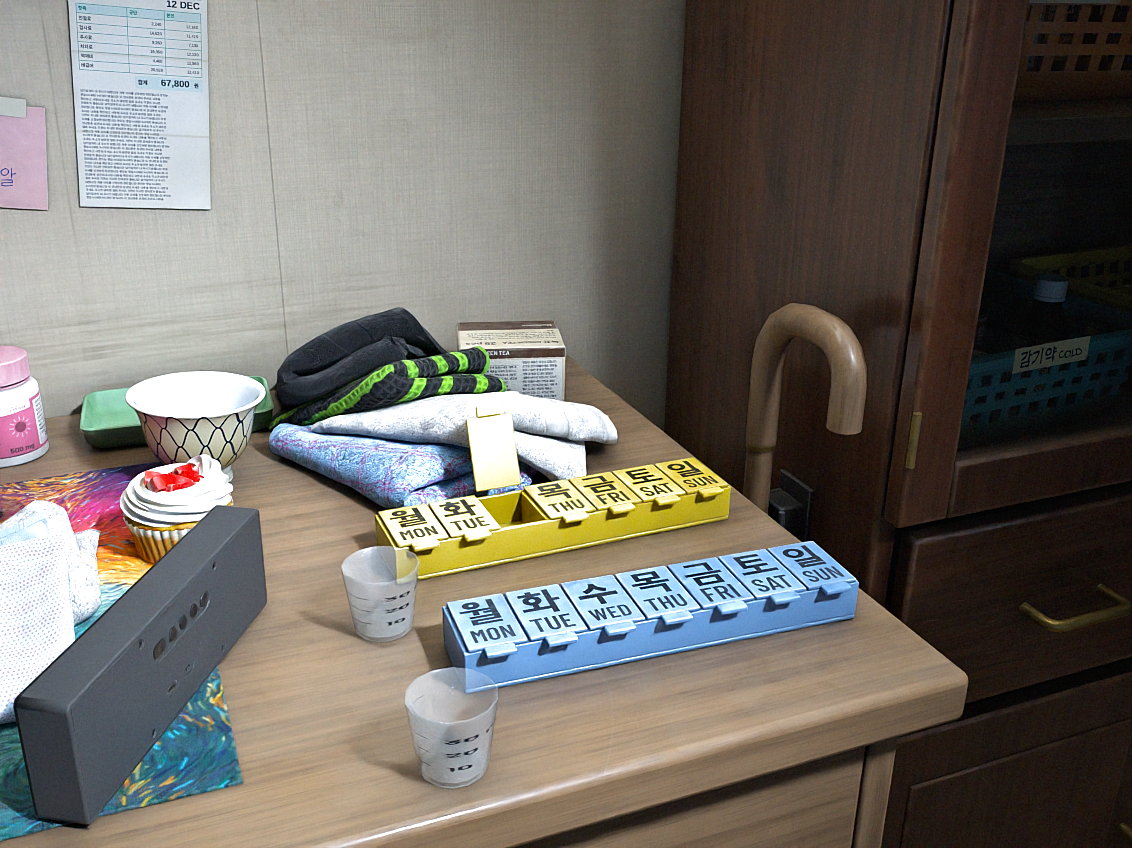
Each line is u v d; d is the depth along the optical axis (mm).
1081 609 908
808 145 823
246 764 508
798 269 857
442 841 482
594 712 547
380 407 802
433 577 665
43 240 847
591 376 996
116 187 852
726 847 600
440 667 580
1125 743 995
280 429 813
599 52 964
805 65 814
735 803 590
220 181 882
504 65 936
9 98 803
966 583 842
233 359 937
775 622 611
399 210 946
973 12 659
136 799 483
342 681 567
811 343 854
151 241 878
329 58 880
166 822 473
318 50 875
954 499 802
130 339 898
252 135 878
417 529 665
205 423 731
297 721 537
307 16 863
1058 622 852
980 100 684
